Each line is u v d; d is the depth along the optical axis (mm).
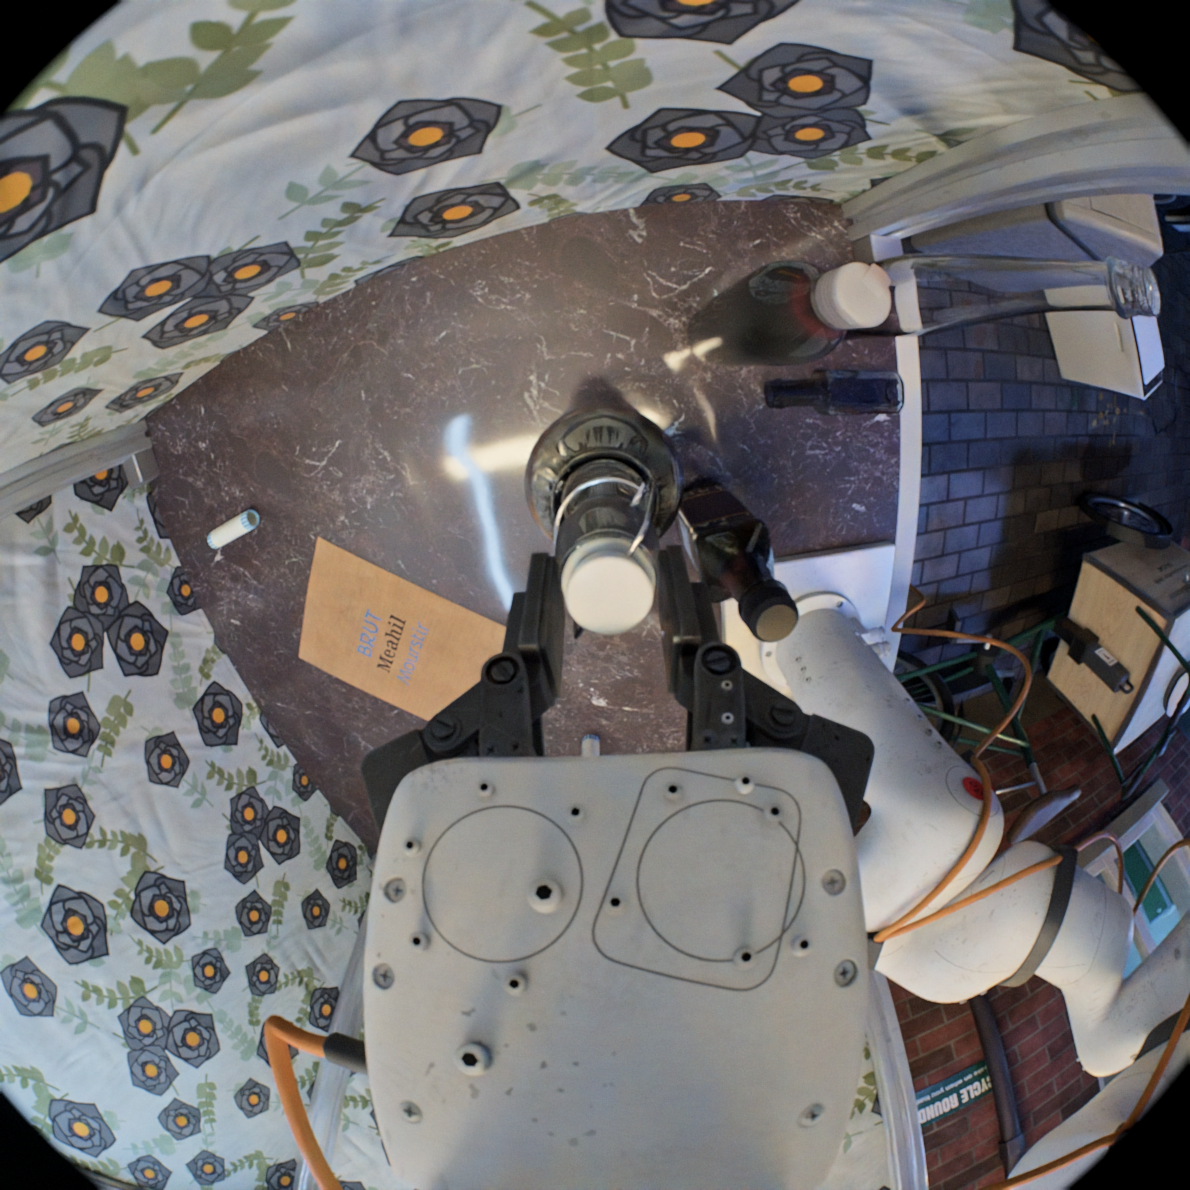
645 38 74
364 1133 286
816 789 76
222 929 362
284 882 513
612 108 131
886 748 264
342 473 401
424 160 150
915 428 357
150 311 156
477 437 385
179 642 441
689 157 192
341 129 98
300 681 539
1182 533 1061
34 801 172
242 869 444
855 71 71
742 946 56
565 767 87
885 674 326
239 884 427
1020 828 660
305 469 399
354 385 359
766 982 51
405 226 228
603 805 79
